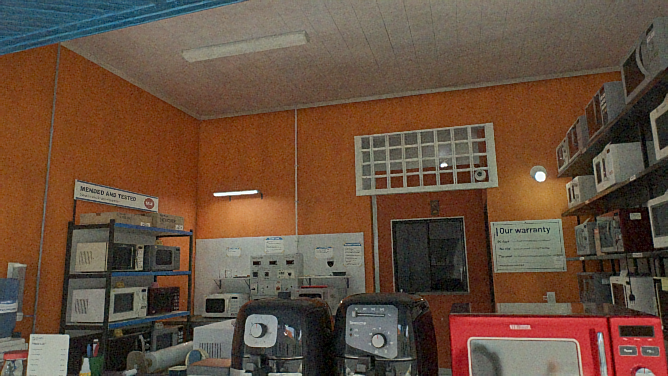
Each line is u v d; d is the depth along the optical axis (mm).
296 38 4085
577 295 4706
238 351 1317
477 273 6174
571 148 4318
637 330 1091
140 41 4200
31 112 3797
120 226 4026
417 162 8180
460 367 1183
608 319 1116
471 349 1187
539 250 4865
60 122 4069
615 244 3187
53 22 1725
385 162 5465
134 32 4040
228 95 5539
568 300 4721
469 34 4201
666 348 3672
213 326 2489
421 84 5330
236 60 4620
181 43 4252
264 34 4123
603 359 1066
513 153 5106
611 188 3162
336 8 3734
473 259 6217
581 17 3950
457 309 1343
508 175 5082
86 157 4326
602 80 4982
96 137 4463
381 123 5579
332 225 5533
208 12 3752
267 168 5892
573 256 4775
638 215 3052
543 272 4827
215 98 5627
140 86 5134
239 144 6060
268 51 4445
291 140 5866
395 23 3984
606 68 4971
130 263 4240
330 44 4332
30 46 1891
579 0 3695
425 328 1281
